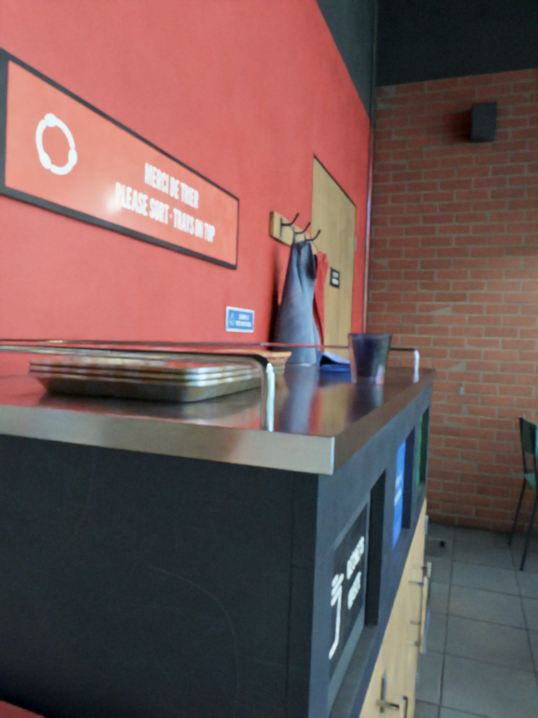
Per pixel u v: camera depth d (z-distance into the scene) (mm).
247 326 1748
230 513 436
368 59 3441
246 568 432
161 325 1274
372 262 3744
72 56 950
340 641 618
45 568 506
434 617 2362
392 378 1107
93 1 993
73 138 944
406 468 1186
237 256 1631
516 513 3233
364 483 599
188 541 450
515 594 2602
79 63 968
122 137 1075
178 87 1292
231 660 439
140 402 569
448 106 3538
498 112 3431
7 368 851
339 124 2797
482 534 3435
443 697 1816
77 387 622
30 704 518
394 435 833
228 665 440
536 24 3341
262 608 428
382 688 841
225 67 1524
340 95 2790
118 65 1073
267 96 1835
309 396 692
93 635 488
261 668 430
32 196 864
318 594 426
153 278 1232
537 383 3393
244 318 1722
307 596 414
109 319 1088
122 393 606
